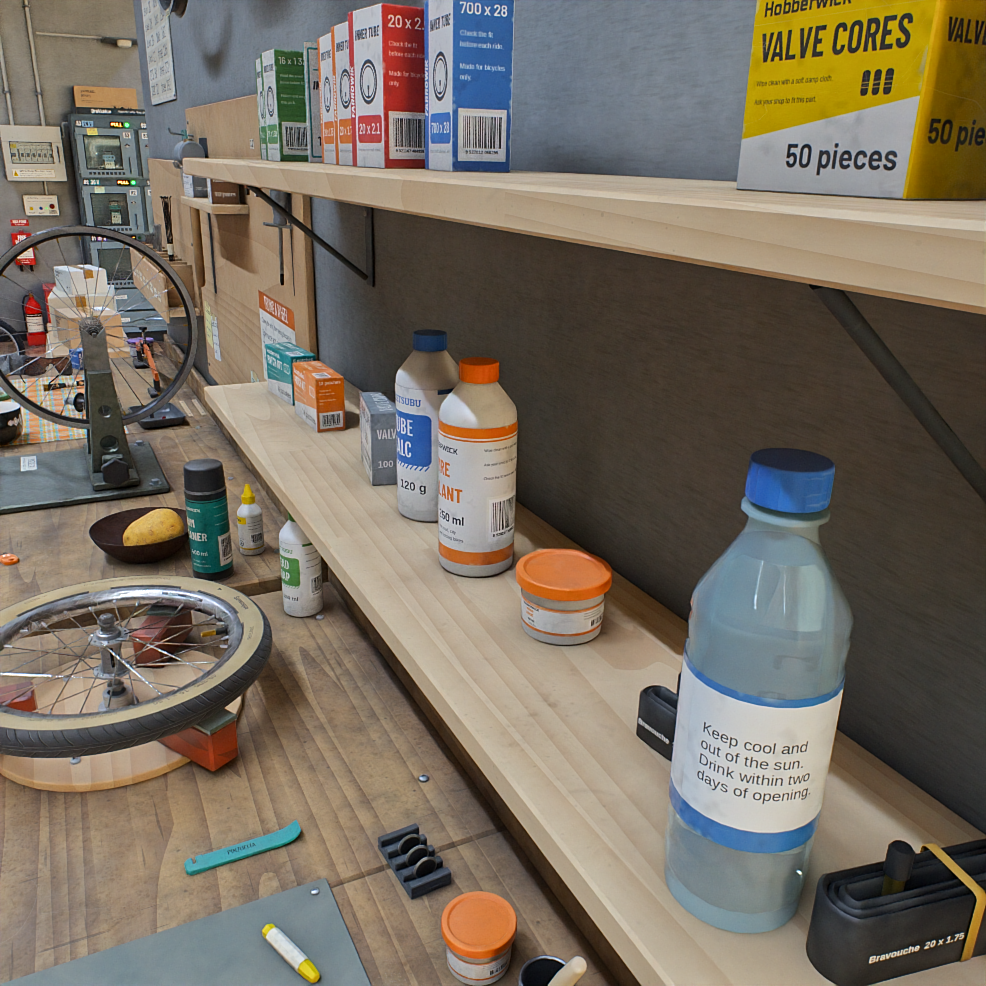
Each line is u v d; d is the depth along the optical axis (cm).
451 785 102.1
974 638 44.2
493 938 76.8
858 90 31.8
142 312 739.9
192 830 94.5
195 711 98.6
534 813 45.7
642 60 61.0
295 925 82.8
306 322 142.0
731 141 54.5
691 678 36.8
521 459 85.3
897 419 46.5
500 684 56.5
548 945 81.7
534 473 83.4
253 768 104.2
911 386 33.9
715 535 61.0
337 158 82.9
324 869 89.7
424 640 61.4
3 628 113.2
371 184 54.3
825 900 36.1
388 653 125.0
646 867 42.2
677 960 37.3
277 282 155.4
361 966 78.8
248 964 78.7
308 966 77.3
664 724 49.4
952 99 30.3
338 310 131.2
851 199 30.8
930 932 36.3
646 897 40.5
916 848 43.7
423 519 80.8
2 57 678.7
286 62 98.5
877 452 47.9
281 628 134.9
